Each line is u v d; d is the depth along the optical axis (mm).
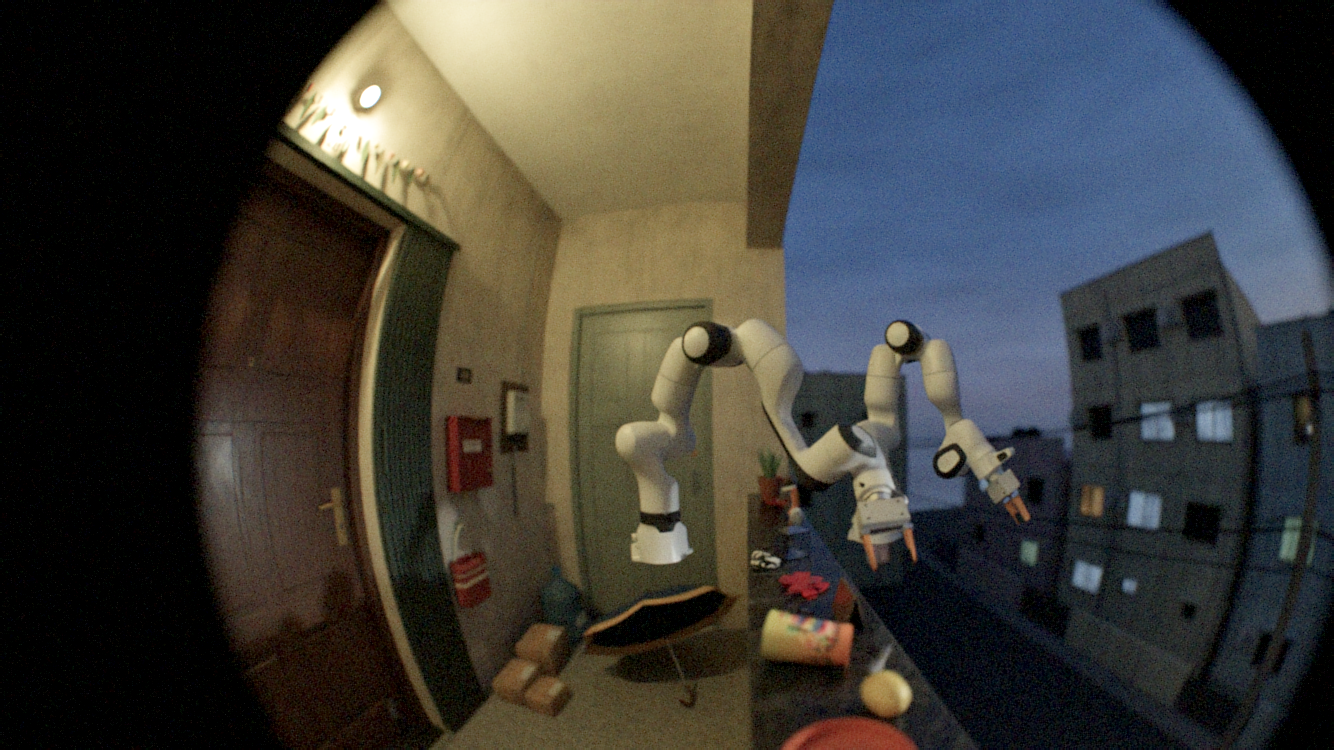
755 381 2168
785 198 1600
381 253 687
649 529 945
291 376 374
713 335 777
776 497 1913
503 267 1489
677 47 844
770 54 707
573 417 2089
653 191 1918
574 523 2095
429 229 823
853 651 514
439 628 920
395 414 821
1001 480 837
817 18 547
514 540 1682
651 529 944
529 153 1274
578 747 963
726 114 1310
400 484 839
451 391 1202
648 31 724
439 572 995
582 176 1618
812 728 322
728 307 2151
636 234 2098
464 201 1027
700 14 680
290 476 377
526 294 1773
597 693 1353
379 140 373
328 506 539
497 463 1581
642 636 1794
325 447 568
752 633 585
